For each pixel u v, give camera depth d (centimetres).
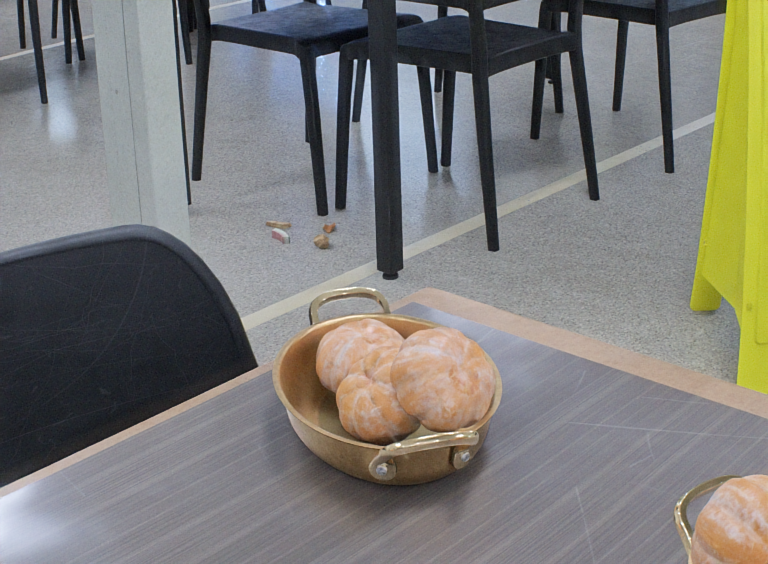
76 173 373.6
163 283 95.0
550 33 316.9
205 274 96.3
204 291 96.5
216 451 73.6
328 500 68.3
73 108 447.4
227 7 622.7
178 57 321.0
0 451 89.1
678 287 278.6
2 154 397.2
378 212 283.0
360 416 71.5
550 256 298.4
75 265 91.2
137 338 94.8
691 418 74.9
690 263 291.4
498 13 583.1
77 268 91.4
